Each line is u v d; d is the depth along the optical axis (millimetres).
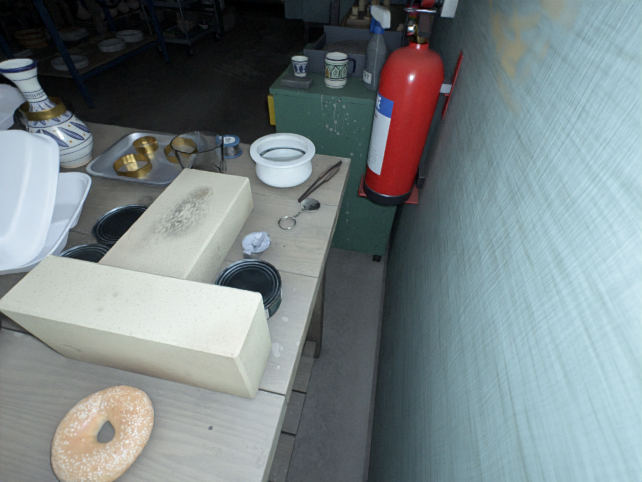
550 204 249
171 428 314
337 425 1069
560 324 213
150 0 3062
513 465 239
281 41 4161
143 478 286
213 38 4172
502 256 317
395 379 792
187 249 393
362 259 1584
